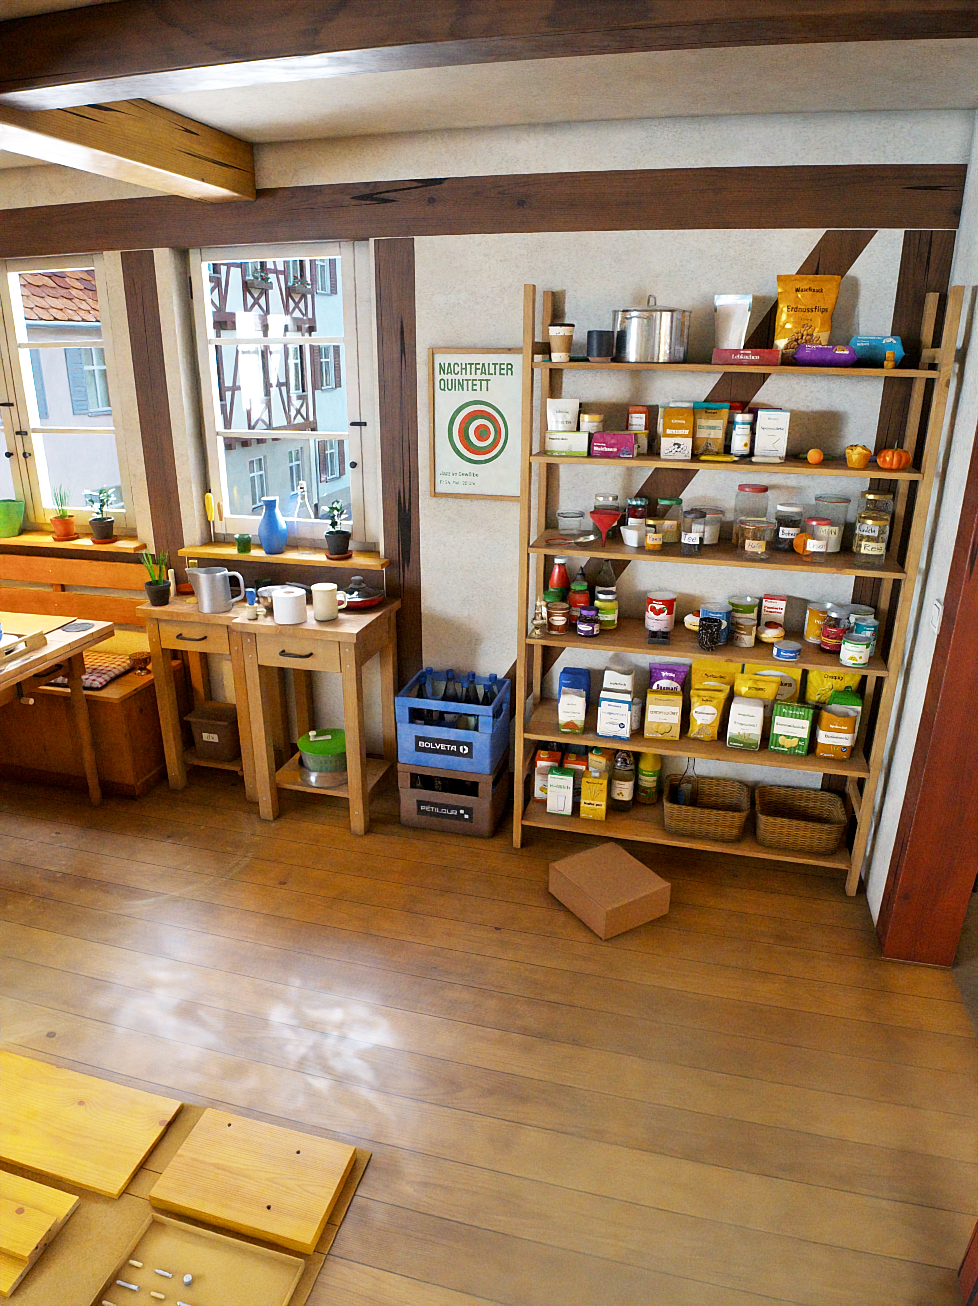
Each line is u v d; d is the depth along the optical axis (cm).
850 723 268.5
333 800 340.8
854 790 290.9
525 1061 214.8
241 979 242.4
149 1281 159.0
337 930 264.0
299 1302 156.4
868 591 278.6
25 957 249.1
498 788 317.9
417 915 271.5
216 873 292.1
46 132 194.4
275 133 267.3
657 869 296.2
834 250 247.9
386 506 313.5
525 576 273.0
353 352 303.0
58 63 167.3
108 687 332.3
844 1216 173.3
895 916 245.6
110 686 333.3
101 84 169.4
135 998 234.2
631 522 279.9
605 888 267.0
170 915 269.8
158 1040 219.7
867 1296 157.2
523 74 209.5
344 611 308.2
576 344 276.8
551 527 300.0
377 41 151.0
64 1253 163.8
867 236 244.3
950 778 227.6
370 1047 218.9
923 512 235.2
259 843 310.4
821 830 279.1
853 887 279.5
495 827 319.3
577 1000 235.6
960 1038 220.2
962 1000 233.6
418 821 320.5
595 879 271.7
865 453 239.7
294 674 342.2
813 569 248.8
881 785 276.9
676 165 251.2
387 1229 171.5
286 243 293.7
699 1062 214.2
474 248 274.8
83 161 221.8
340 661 293.6
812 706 272.9
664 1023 227.2
